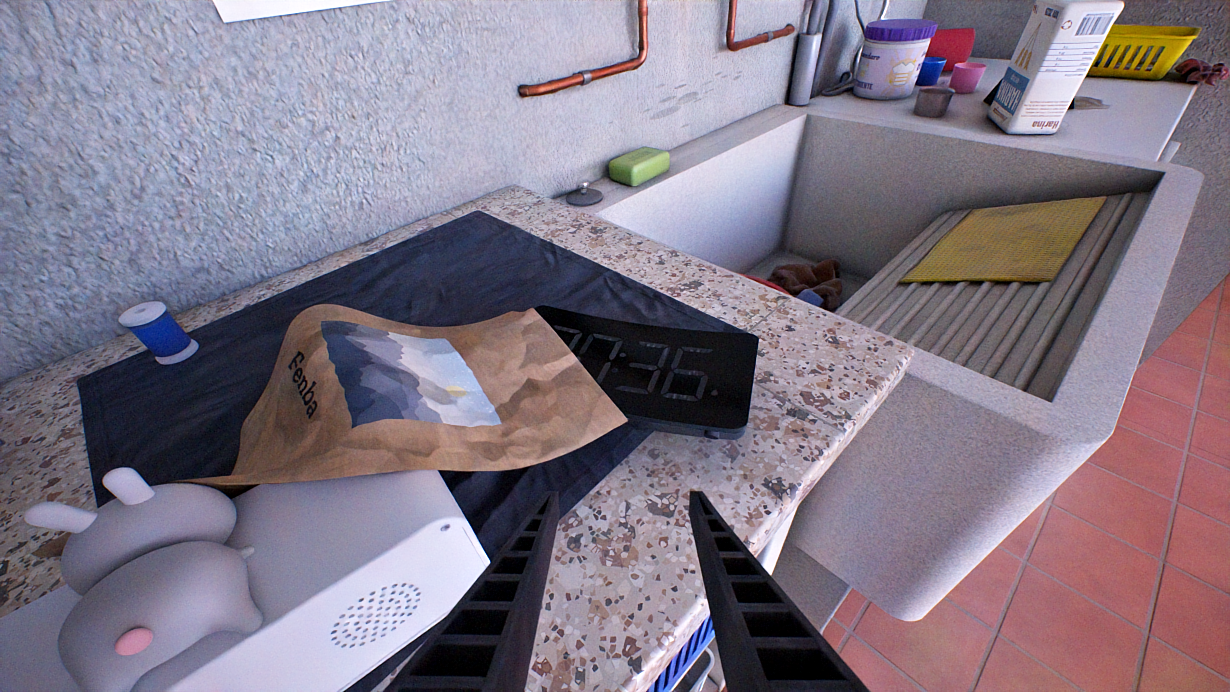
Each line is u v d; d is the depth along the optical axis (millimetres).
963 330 484
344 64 433
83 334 394
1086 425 318
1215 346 1534
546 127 608
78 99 336
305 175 451
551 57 569
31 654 151
